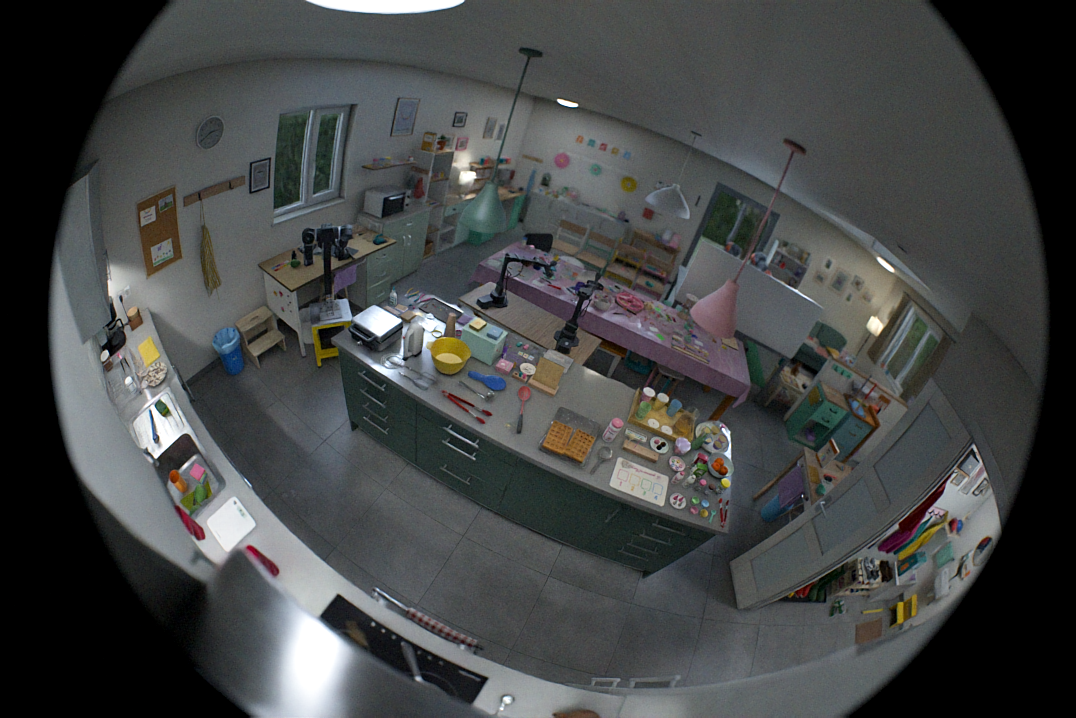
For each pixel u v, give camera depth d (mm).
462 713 247
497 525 2069
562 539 1933
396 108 3020
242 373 2221
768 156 1718
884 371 4209
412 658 622
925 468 843
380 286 3411
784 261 5409
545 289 3291
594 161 5903
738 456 3155
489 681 667
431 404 1670
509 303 3109
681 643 1463
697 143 3830
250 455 1726
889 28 98
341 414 2371
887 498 1024
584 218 6078
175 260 1419
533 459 1581
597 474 1592
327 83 2062
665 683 1176
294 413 2189
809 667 252
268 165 1979
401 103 3044
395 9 465
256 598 262
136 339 1011
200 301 1796
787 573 1487
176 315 1561
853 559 1710
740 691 337
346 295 3206
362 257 2906
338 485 1898
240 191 1833
